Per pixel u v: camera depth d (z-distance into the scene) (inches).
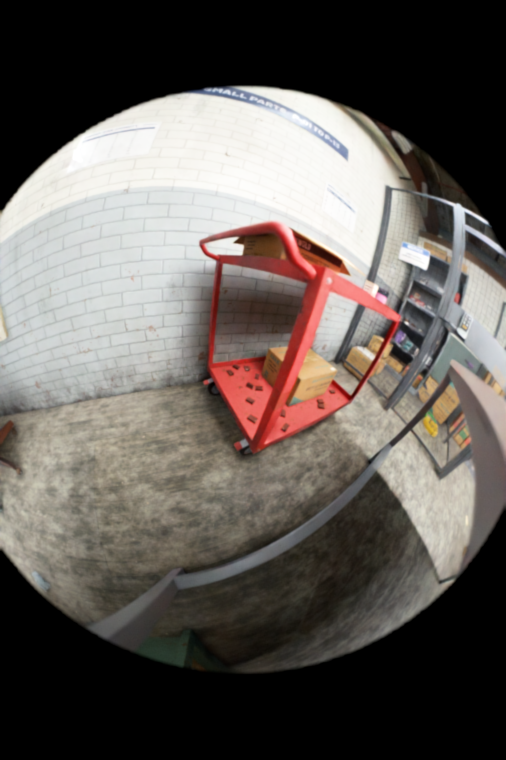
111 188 9.04
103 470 22.29
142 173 9.63
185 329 35.64
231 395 35.61
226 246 27.00
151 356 35.80
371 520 20.46
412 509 19.45
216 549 17.26
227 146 9.68
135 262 21.82
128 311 27.08
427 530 12.03
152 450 28.92
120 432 29.79
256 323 42.74
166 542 16.41
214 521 21.13
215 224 22.99
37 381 21.26
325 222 28.30
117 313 26.09
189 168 12.32
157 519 19.12
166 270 25.66
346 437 38.93
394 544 13.76
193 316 34.50
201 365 43.97
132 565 11.06
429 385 58.22
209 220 22.01
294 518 22.67
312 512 23.54
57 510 11.28
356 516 21.91
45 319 16.77
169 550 15.44
